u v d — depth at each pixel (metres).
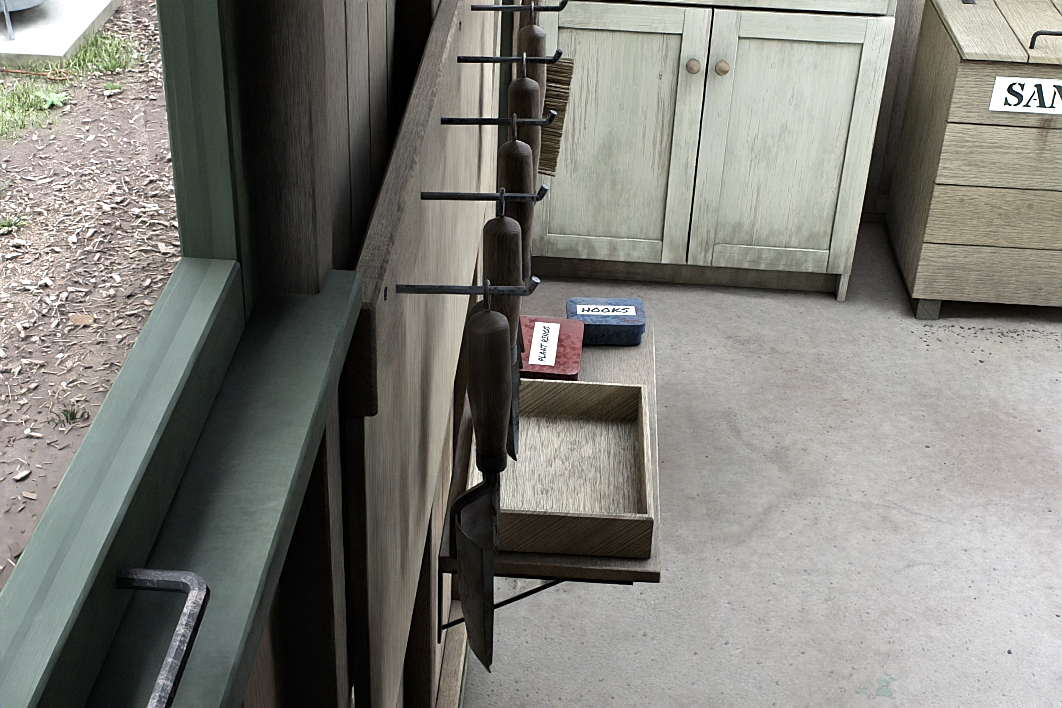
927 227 3.185
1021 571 2.588
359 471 0.911
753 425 2.938
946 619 2.475
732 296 3.373
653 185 3.230
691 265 3.391
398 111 1.310
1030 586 2.555
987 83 3.006
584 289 3.375
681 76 3.087
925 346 3.219
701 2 3.003
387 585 1.069
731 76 3.081
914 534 2.664
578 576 1.650
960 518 2.709
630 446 1.822
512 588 2.501
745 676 2.344
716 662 2.369
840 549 2.621
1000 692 2.335
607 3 3.014
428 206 1.117
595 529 1.633
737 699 2.301
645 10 3.017
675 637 2.414
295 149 0.732
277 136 0.729
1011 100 3.021
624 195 3.247
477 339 0.947
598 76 3.104
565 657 2.365
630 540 1.639
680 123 3.143
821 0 2.987
